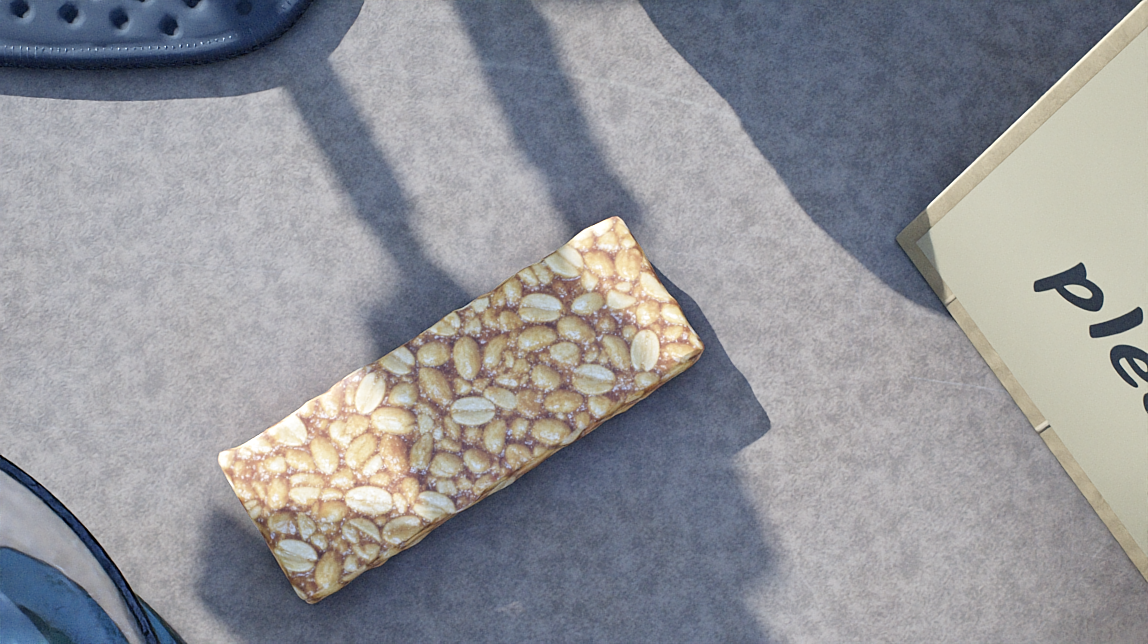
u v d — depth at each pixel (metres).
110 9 0.569
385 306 0.565
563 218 0.569
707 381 0.562
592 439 0.559
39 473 0.556
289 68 0.576
